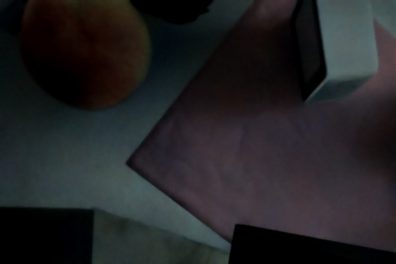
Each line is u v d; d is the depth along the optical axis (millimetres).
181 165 378
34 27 284
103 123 365
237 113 380
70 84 299
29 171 361
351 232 408
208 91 374
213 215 387
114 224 360
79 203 370
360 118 396
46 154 362
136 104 367
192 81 371
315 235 403
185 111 373
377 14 388
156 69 366
